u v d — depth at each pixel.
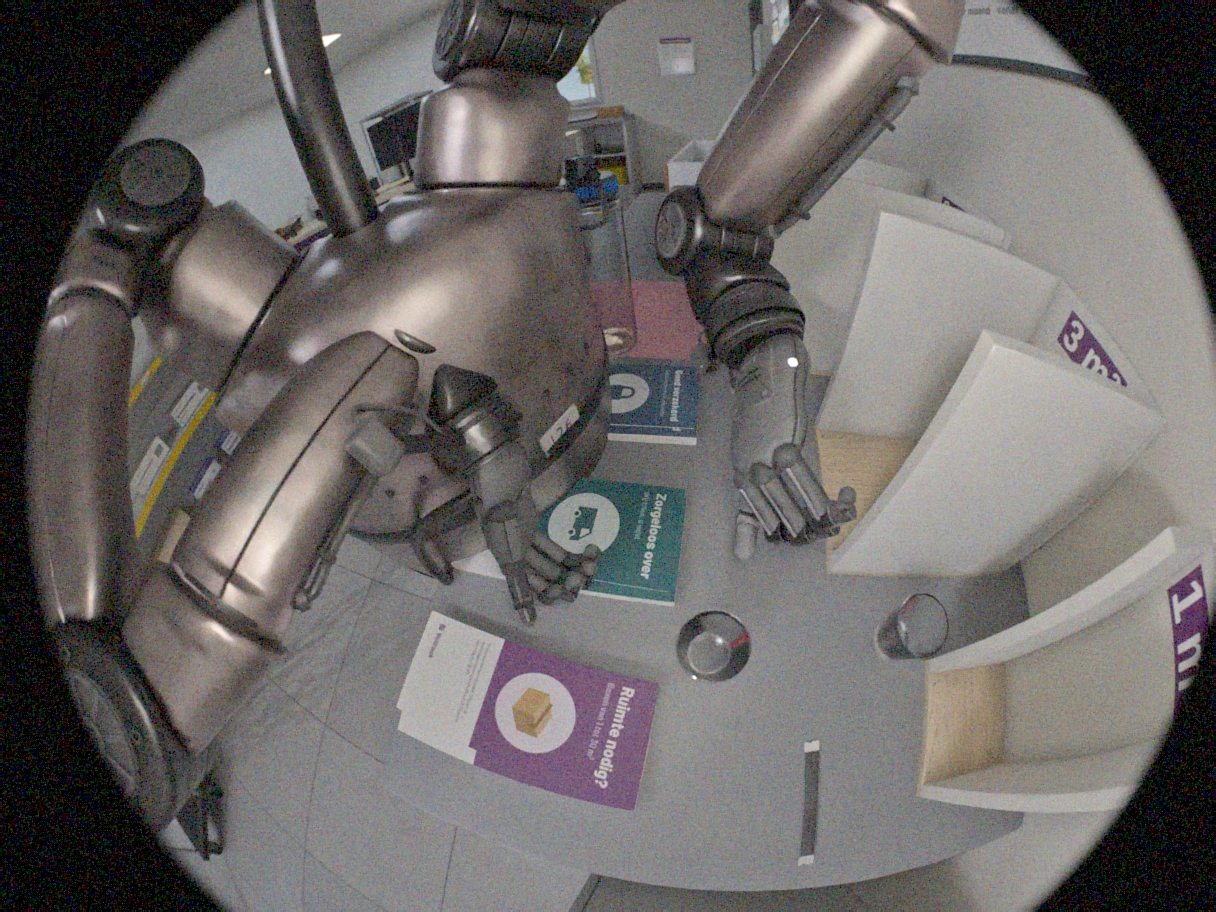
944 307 0.232
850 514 0.189
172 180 0.067
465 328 0.207
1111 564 0.130
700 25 1.870
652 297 0.586
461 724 0.247
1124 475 0.126
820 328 0.393
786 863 0.164
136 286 0.083
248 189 1.993
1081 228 0.128
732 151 0.166
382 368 0.177
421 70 2.293
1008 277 0.183
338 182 0.199
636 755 0.228
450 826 0.685
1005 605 0.244
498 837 0.196
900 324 0.261
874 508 0.224
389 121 1.272
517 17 0.138
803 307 0.378
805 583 0.303
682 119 2.799
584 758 0.229
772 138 0.140
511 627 0.308
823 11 0.069
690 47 2.100
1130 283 0.087
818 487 0.179
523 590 0.255
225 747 0.690
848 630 0.272
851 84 0.093
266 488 0.119
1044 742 0.115
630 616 0.306
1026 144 0.151
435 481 0.251
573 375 0.300
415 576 1.181
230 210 0.123
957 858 0.150
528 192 0.230
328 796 0.684
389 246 0.178
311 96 0.126
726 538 0.338
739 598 0.304
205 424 0.993
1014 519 0.186
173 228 0.085
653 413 0.418
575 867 0.181
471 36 0.138
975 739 0.177
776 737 0.232
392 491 0.239
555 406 0.293
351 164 0.198
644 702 0.252
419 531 0.249
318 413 0.145
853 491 0.200
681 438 0.398
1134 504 0.111
